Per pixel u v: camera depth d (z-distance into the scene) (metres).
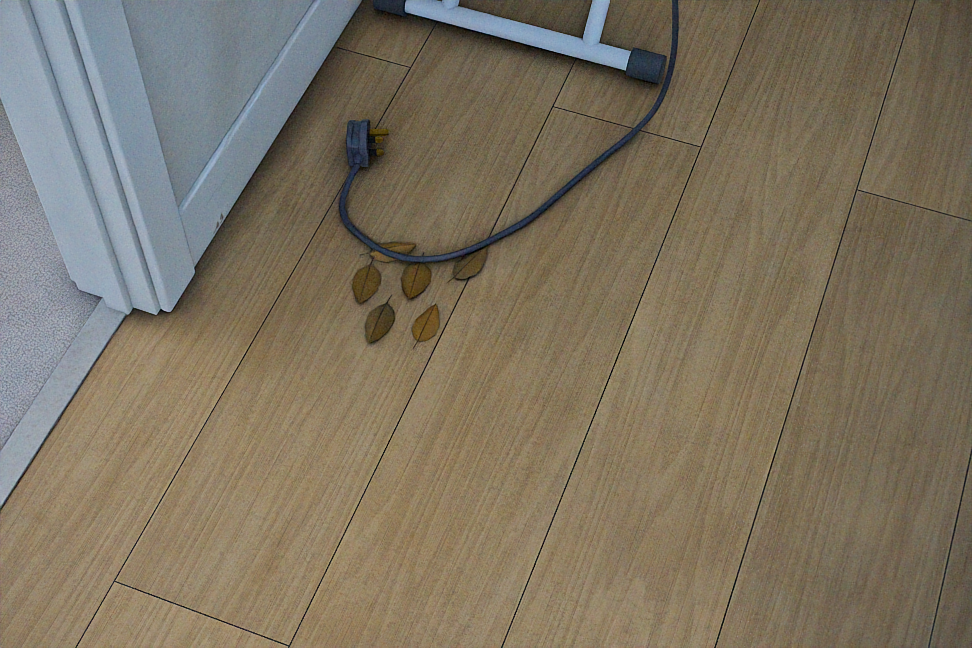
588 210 1.705
